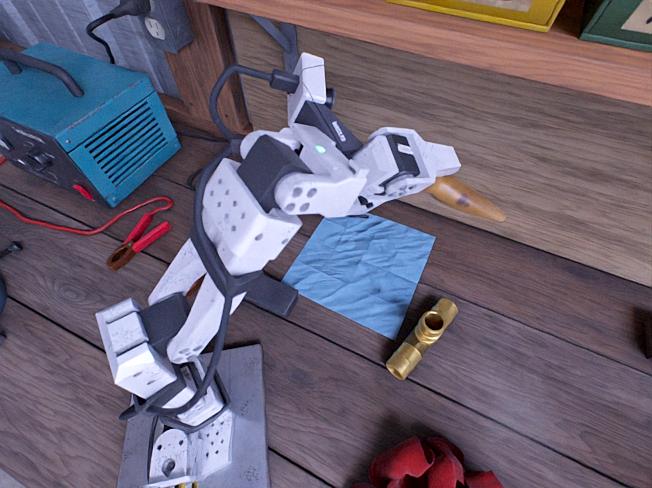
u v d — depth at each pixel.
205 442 0.387
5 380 0.453
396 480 0.372
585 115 0.392
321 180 0.180
